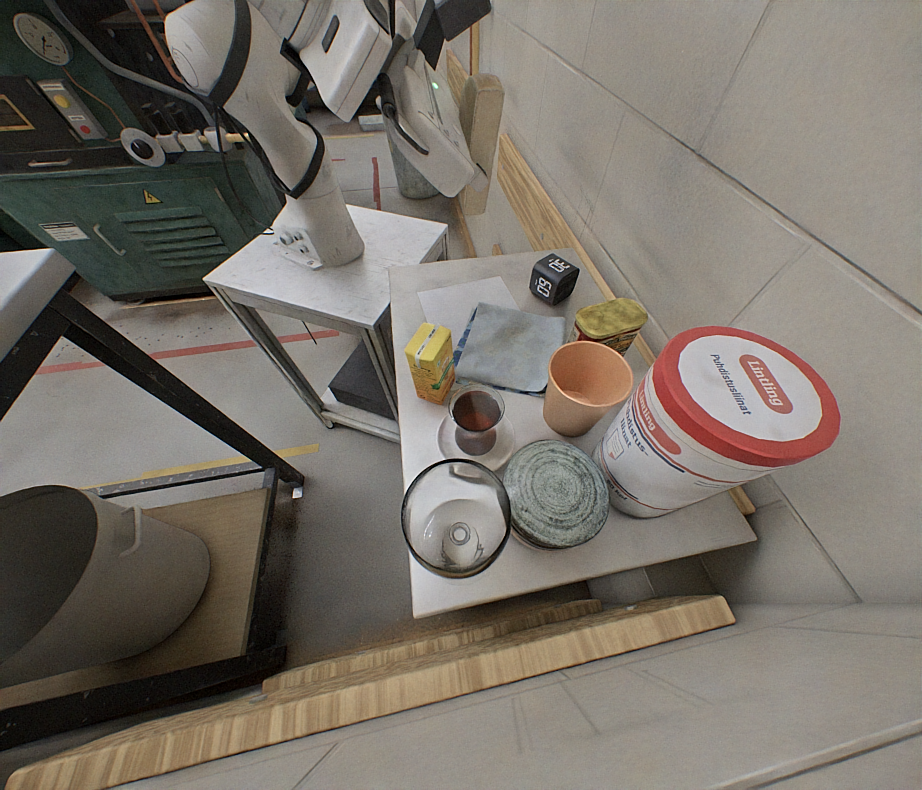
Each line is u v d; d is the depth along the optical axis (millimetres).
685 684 211
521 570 343
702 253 423
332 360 1512
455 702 289
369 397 1097
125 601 609
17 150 1154
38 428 1301
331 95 235
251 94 476
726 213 383
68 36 981
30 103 1070
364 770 193
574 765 148
